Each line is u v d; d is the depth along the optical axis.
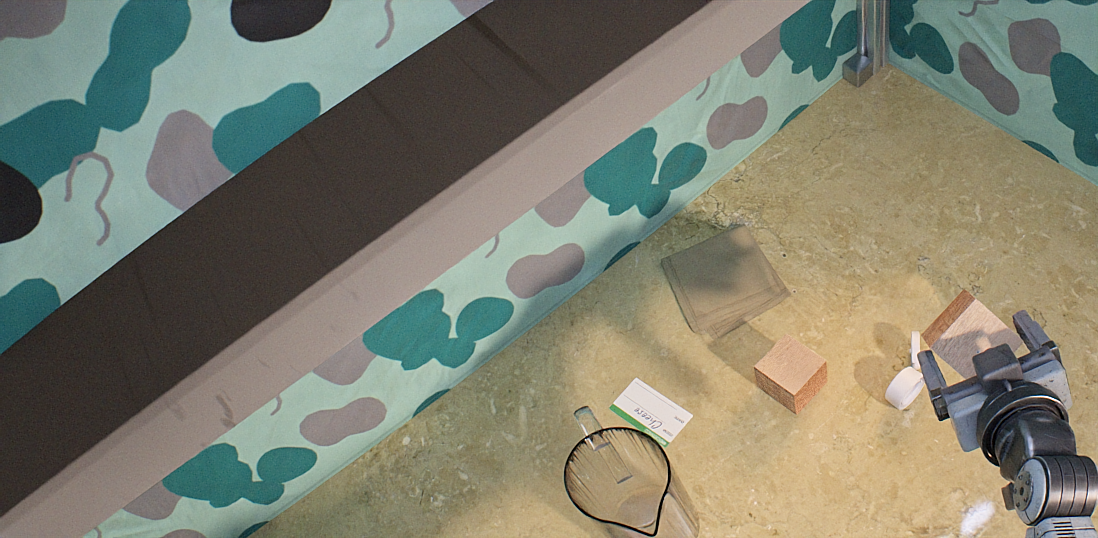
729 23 0.163
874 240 0.948
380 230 0.124
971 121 1.063
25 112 0.403
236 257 0.120
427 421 0.803
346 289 0.120
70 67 0.423
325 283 0.118
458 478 0.754
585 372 0.847
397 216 0.126
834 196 0.998
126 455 0.095
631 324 0.890
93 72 0.438
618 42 0.152
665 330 0.882
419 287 0.132
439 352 0.797
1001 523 0.687
